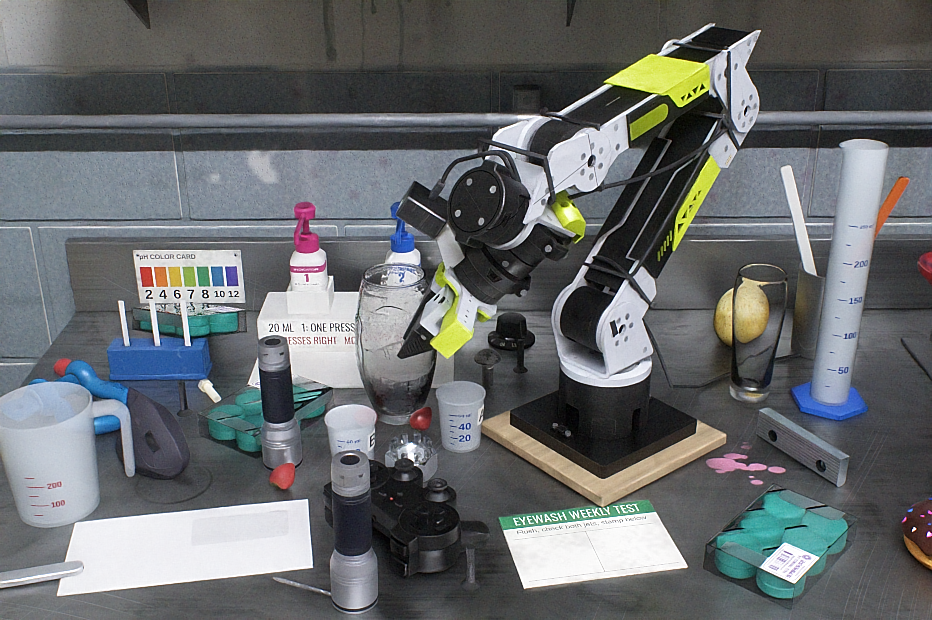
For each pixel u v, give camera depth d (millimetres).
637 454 1120
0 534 1048
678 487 1111
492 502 1090
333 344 1370
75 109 1407
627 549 1017
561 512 1070
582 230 1005
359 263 1467
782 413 1242
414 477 1055
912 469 1138
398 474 1053
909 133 1414
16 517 1072
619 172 1438
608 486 1087
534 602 955
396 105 1403
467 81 1389
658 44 1373
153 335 1432
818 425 1218
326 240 1457
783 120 1358
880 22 1356
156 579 983
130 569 997
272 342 1095
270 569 995
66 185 1449
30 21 1361
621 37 1365
